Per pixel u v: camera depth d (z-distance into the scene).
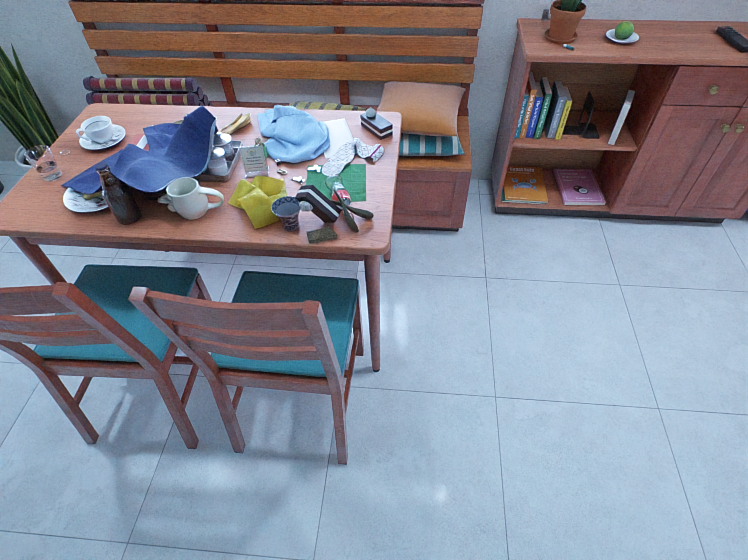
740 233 2.346
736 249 2.278
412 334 2.000
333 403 1.426
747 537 1.486
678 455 1.654
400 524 1.529
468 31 2.038
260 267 2.262
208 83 2.362
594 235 2.357
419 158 2.076
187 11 2.059
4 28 2.239
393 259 2.279
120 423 1.769
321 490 1.602
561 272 2.205
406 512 1.552
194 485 1.620
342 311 1.518
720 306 2.062
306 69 2.211
